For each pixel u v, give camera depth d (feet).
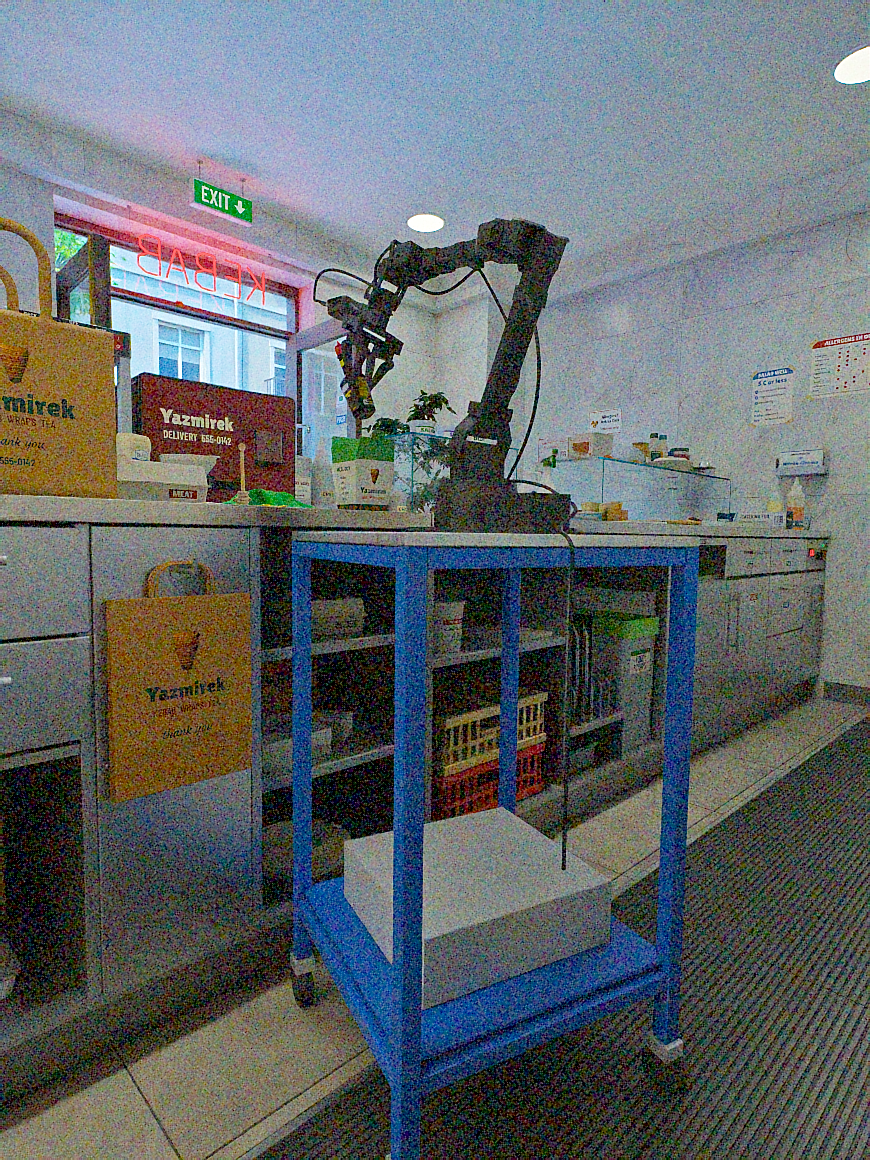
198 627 3.388
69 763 3.272
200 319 12.697
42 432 2.917
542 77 8.823
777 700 10.529
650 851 5.808
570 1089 3.298
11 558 2.869
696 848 5.880
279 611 4.335
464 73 8.766
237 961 3.998
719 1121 3.133
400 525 4.384
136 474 3.594
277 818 5.295
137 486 3.600
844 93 9.060
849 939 4.567
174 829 3.464
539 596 6.114
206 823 3.589
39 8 7.767
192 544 3.434
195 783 3.529
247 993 3.953
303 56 8.492
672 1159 2.934
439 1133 3.046
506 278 15.121
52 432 2.945
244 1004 3.861
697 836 6.112
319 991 3.979
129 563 3.218
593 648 7.089
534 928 3.099
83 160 10.419
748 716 9.679
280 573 5.951
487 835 3.797
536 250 2.904
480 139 10.223
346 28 8.012
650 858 5.681
